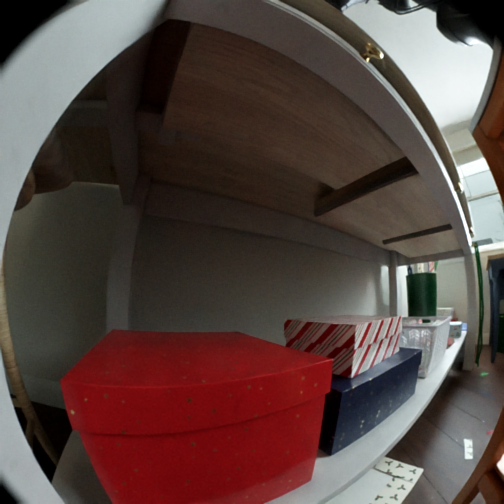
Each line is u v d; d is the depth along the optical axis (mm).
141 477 71
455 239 730
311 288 1024
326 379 161
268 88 221
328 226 1009
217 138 335
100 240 568
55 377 404
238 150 483
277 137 334
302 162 408
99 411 70
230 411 112
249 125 303
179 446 92
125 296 495
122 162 328
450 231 652
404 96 232
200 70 179
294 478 134
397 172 412
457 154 1265
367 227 754
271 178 618
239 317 811
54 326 441
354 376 243
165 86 253
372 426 231
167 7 53
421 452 301
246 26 100
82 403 66
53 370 405
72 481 58
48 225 451
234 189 691
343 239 1071
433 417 448
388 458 326
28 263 397
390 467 288
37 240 423
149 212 591
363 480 273
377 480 258
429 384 337
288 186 663
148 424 84
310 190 679
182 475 87
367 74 147
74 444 117
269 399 128
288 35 112
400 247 978
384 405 249
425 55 559
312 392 151
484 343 1045
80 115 223
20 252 375
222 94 230
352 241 1116
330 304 1085
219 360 160
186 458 92
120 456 70
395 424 227
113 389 78
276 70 186
